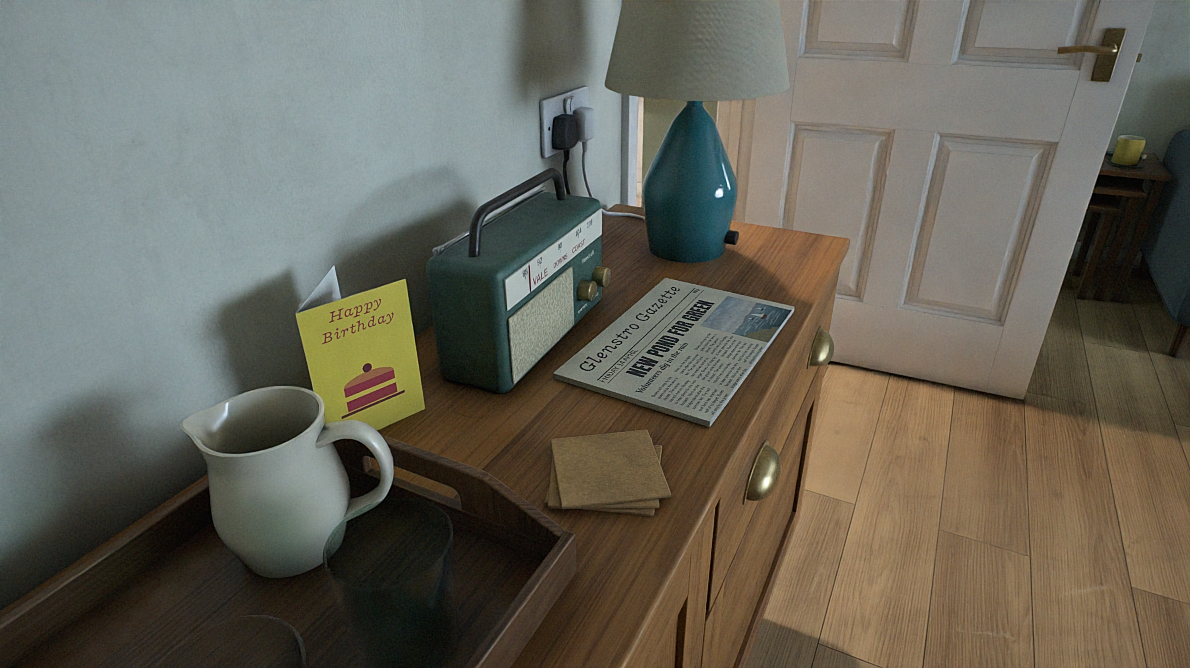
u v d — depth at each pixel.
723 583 0.783
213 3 0.580
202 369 0.641
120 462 0.590
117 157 0.538
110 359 0.565
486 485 0.530
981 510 1.725
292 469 0.487
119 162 0.540
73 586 0.489
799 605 1.481
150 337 0.591
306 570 0.527
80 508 0.568
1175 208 2.457
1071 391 2.181
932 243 2.046
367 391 0.677
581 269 0.863
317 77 0.686
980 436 1.985
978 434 1.993
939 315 2.125
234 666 0.462
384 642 0.477
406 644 0.475
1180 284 2.248
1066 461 1.885
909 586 1.522
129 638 0.482
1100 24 1.670
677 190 1.011
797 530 1.672
